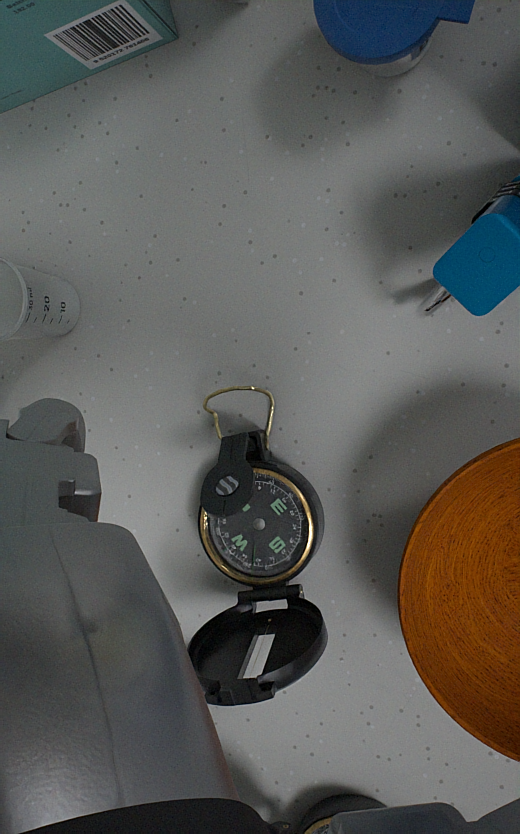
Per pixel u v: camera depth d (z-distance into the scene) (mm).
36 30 293
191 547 346
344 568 326
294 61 314
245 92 321
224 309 332
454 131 298
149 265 340
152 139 334
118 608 103
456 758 320
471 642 291
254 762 346
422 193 304
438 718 320
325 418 323
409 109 302
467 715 268
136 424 349
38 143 350
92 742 84
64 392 358
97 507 151
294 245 320
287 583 322
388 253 310
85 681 90
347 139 310
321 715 335
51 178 350
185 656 102
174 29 323
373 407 317
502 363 301
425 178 303
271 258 324
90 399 354
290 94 315
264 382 329
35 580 104
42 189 352
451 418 308
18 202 356
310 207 317
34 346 360
